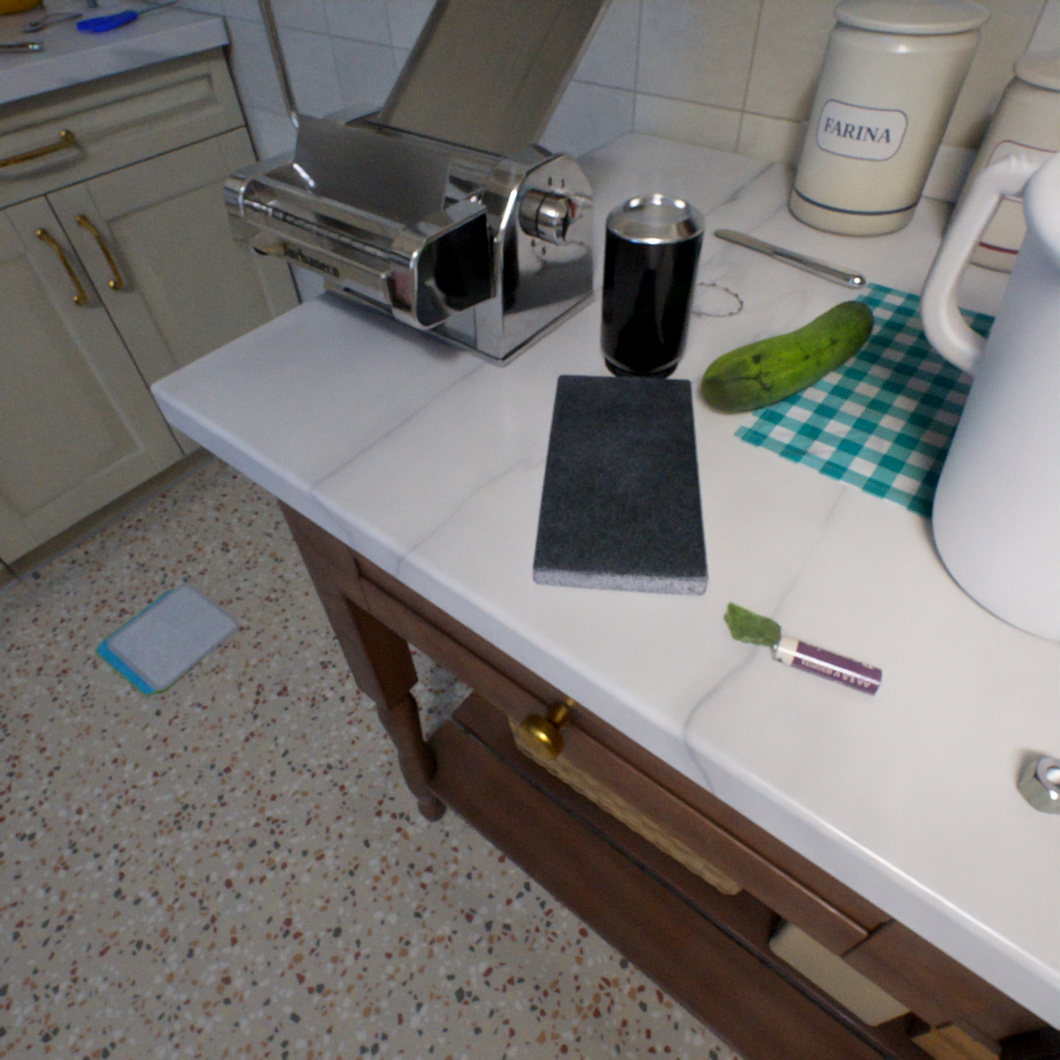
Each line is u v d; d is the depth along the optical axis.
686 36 0.798
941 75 0.562
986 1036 0.389
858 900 0.356
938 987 0.357
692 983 0.833
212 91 1.342
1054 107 0.520
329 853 1.112
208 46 1.268
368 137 0.474
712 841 0.428
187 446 1.638
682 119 0.857
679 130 0.868
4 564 1.487
